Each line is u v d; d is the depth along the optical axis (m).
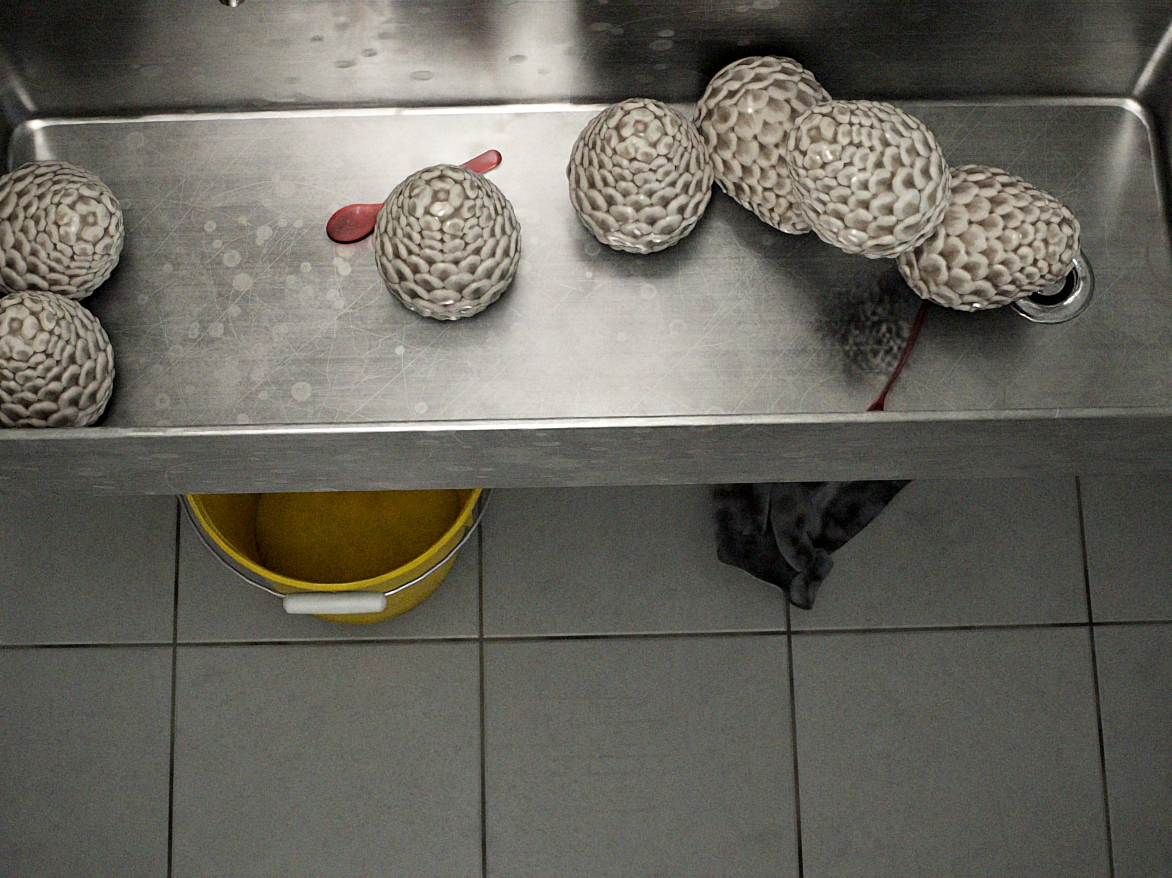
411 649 2.239
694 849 2.178
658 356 1.630
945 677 2.235
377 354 1.628
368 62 1.640
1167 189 1.671
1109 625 2.253
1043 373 1.628
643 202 1.565
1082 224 1.667
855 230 1.514
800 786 2.198
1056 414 1.417
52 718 2.212
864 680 2.233
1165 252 1.660
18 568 2.261
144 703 2.218
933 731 2.217
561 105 1.692
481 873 2.168
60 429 1.408
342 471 1.531
